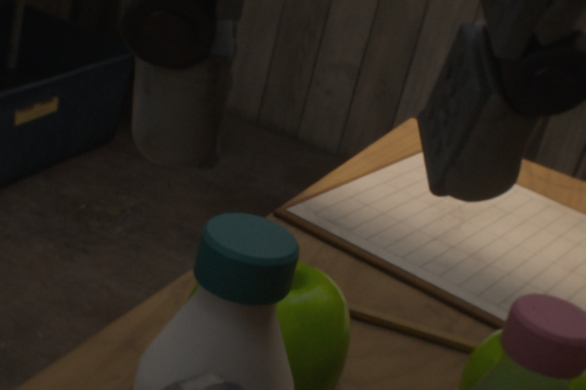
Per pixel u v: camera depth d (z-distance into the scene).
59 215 2.536
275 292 0.350
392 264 0.669
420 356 0.585
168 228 2.604
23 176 2.652
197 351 0.355
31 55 3.052
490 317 0.636
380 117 3.193
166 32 0.143
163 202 2.726
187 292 0.590
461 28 0.165
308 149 3.286
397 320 0.603
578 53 0.148
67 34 2.987
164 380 0.358
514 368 0.457
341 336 0.465
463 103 0.158
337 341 0.462
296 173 3.095
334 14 3.162
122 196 2.704
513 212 0.791
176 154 0.159
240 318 0.353
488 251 0.719
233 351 0.354
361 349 0.578
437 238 0.719
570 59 0.149
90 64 2.979
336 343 0.461
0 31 3.015
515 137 0.160
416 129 0.924
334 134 3.272
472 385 0.470
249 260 0.341
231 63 0.149
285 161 3.158
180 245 2.540
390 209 0.744
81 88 2.715
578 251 0.754
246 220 0.364
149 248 2.492
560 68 0.149
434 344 0.600
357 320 0.605
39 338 2.069
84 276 2.313
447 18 3.023
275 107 3.331
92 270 2.344
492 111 0.156
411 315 0.624
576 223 0.800
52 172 2.735
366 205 0.741
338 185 0.763
